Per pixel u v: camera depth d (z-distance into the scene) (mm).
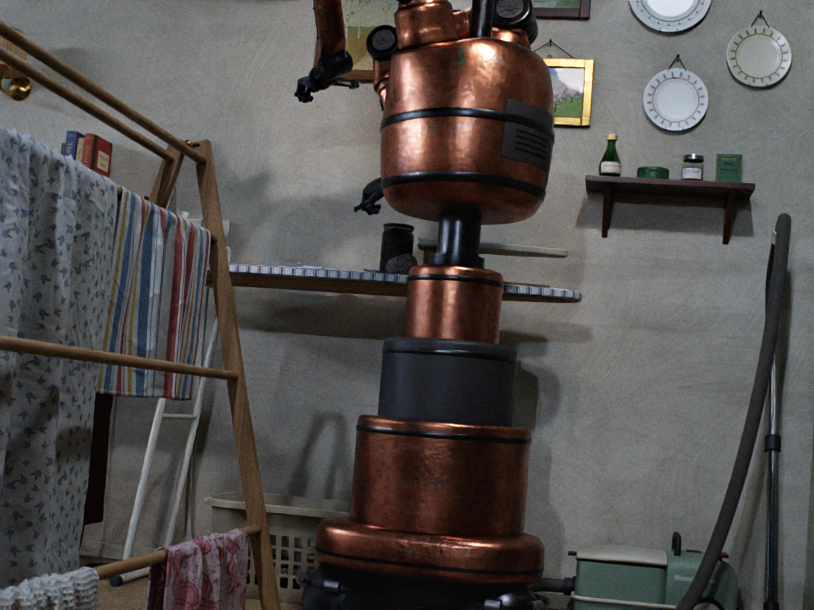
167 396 1769
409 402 2530
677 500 3231
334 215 3487
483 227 3406
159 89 3628
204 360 3509
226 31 3610
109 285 1577
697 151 3323
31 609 1126
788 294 3238
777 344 3136
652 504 3242
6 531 1350
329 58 2998
